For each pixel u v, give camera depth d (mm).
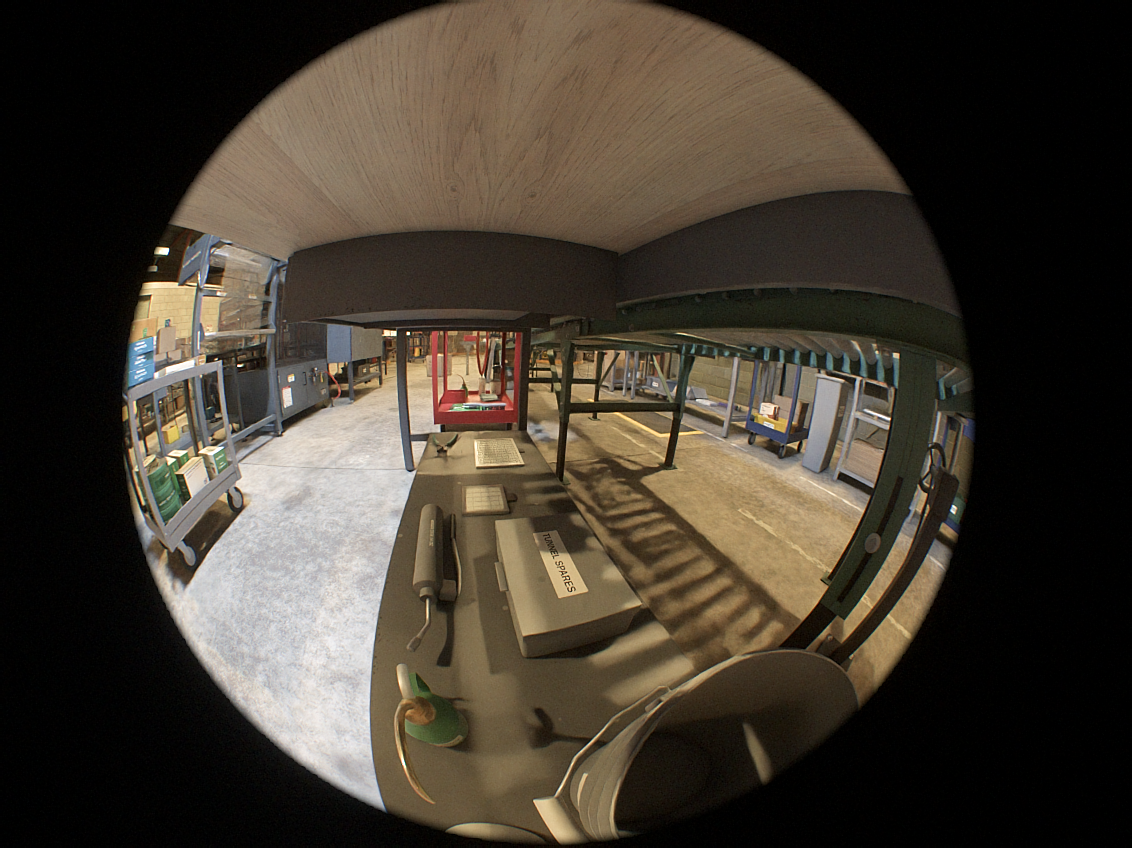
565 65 55
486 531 624
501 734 165
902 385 97
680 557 800
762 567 667
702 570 722
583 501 1178
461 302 391
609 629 333
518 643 333
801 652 76
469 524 643
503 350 2378
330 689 206
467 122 114
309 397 1982
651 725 71
